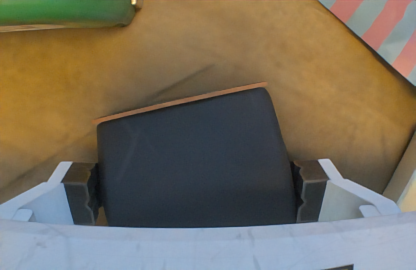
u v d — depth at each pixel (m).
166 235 0.070
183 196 0.110
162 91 0.135
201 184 0.111
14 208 0.085
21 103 0.133
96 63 0.130
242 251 0.065
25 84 0.131
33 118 0.135
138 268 0.060
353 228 0.071
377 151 0.148
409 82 0.139
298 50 0.133
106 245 0.065
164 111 0.121
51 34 0.126
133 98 0.135
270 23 0.130
